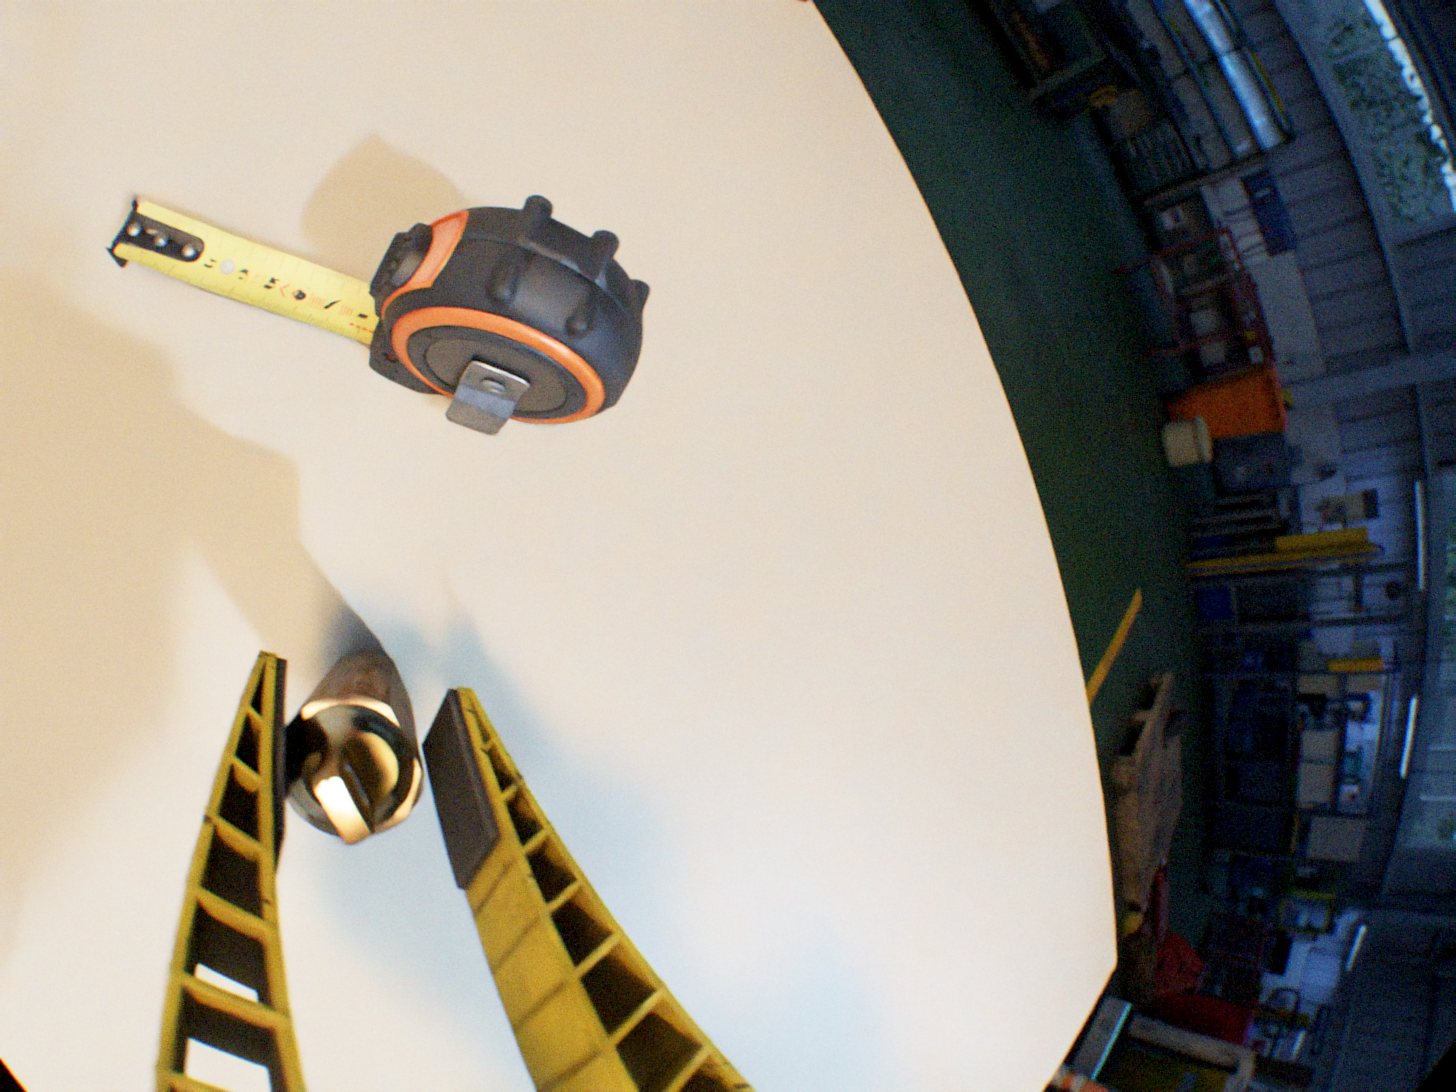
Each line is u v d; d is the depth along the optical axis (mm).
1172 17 3422
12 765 71
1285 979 4575
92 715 88
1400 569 2119
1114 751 2296
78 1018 61
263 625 120
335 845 120
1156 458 3161
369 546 139
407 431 148
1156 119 4133
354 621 134
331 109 137
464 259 102
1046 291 2392
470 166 164
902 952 230
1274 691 4712
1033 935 304
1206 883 3947
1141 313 3568
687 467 198
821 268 251
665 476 193
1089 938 361
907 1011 229
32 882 66
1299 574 2745
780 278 235
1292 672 2849
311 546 130
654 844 172
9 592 78
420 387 146
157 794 95
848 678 228
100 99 90
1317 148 3066
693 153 219
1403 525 3516
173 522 109
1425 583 3097
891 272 282
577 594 171
